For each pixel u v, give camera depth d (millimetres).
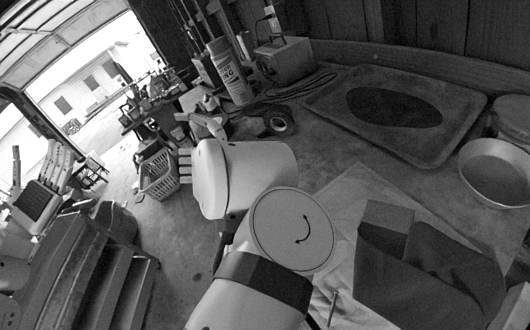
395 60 482
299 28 822
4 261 186
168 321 1035
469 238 195
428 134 334
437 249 194
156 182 1802
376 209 283
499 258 159
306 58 666
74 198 2307
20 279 207
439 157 269
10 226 212
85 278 812
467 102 340
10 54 1764
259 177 187
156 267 1292
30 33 1809
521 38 244
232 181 174
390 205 277
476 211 211
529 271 326
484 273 158
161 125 2377
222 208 173
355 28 646
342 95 536
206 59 859
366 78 555
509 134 222
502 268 151
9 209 2404
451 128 319
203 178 184
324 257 137
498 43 293
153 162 2328
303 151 442
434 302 165
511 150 217
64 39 2570
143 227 1779
